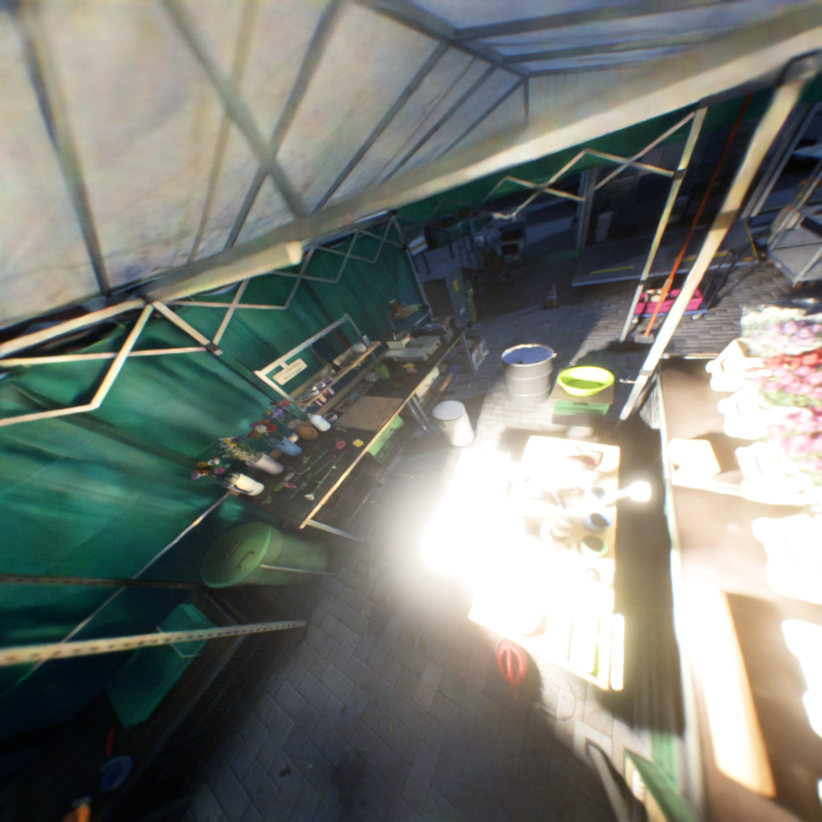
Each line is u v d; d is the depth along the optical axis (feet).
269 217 5.231
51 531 4.410
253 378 6.434
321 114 3.501
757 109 5.543
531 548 3.472
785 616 2.674
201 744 4.488
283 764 4.487
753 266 12.749
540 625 3.244
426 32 3.139
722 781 2.116
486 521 3.274
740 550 3.150
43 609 4.529
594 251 15.880
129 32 1.791
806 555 2.706
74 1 1.566
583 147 6.863
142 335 4.862
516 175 7.792
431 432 9.586
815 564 2.594
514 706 4.292
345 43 2.811
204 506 6.367
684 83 1.090
